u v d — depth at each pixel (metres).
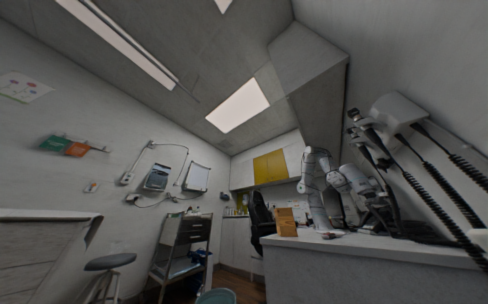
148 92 1.701
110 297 1.002
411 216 0.547
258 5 1.019
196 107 1.933
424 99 0.309
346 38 0.510
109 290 1.065
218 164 2.847
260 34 1.179
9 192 0.859
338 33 0.550
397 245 0.360
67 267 0.943
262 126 2.338
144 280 1.258
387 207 0.567
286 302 0.409
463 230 0.342
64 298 0.896
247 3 1.009
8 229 0.582
